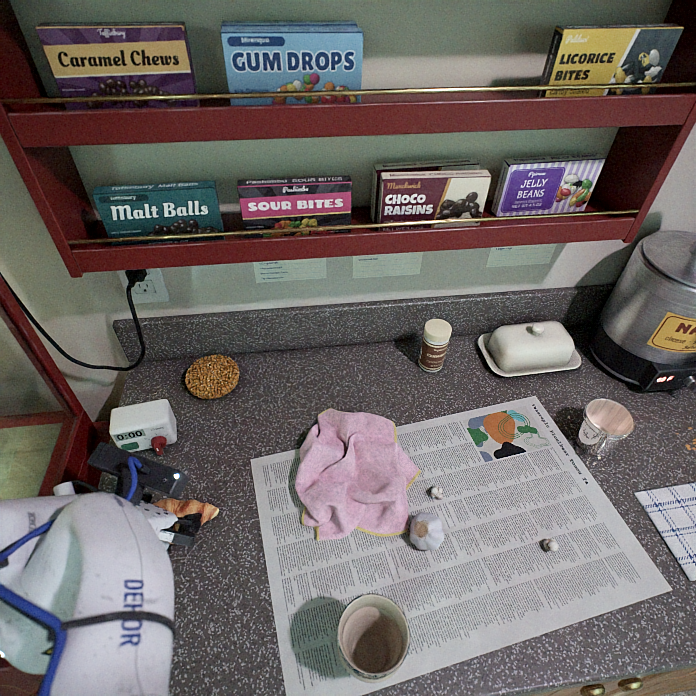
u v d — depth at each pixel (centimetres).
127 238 61.3
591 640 59.9
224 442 79.5
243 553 66.7
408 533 69.0
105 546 34.8
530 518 70.9
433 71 62.5
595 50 55.0
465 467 76.8
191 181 61.9
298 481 71.7
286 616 61.1
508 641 59.5
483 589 63.8
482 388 88.8
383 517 69.1
